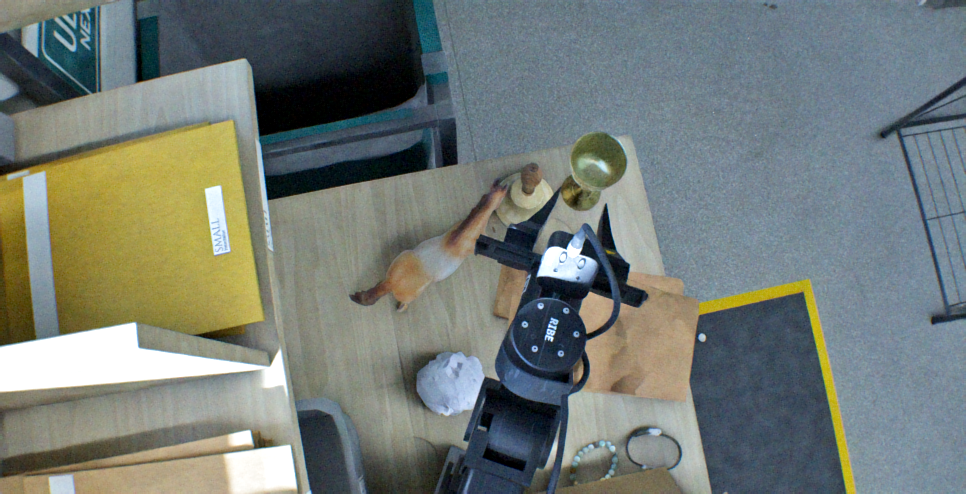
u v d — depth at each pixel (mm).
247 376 512
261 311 486
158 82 557
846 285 1881
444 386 860
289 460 471
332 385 933
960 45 2039
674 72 1995
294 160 1097
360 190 985
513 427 598
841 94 1993
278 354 516
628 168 996
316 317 950
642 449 921
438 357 895
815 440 1793
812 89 1994
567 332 579
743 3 2045
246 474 469
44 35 688
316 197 983
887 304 1872
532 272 681
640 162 1941
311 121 1706
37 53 670
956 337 1855
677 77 1993
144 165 506
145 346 305
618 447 922
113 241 494
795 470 1777
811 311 1862
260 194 540
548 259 601
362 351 942
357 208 980
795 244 1902
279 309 534
